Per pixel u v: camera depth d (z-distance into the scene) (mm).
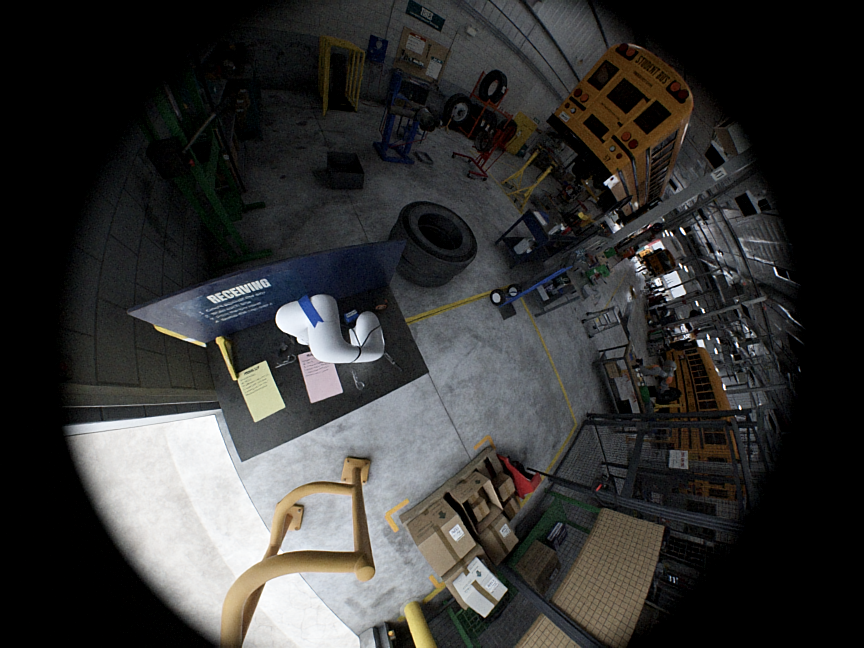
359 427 1520
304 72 2299
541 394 2577
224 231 1161
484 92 3913
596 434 3011
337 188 2157
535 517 1915
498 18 2062
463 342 2246
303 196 1926
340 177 2021
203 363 944
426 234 2522
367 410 1593
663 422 1710
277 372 645
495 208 3764
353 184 2205
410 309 2082
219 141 1034
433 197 2935
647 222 2362
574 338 3517
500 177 4736
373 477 1425
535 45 2738
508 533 1351
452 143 4301
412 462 1600
